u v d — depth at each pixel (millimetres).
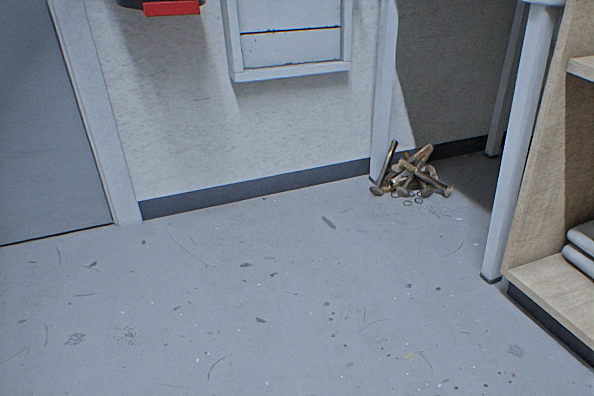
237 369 899
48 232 1159
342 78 1294
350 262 1159
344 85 1307
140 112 1111
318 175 1415
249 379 883
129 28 1016
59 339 931
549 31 838
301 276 1111
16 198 1089
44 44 966
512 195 1006
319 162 1398
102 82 1033
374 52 1297
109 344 929
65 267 1092
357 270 1138
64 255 1123
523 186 930
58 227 1163
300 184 1403
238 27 1065
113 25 1000
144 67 1067
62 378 864
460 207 1377
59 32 966
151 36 1042
